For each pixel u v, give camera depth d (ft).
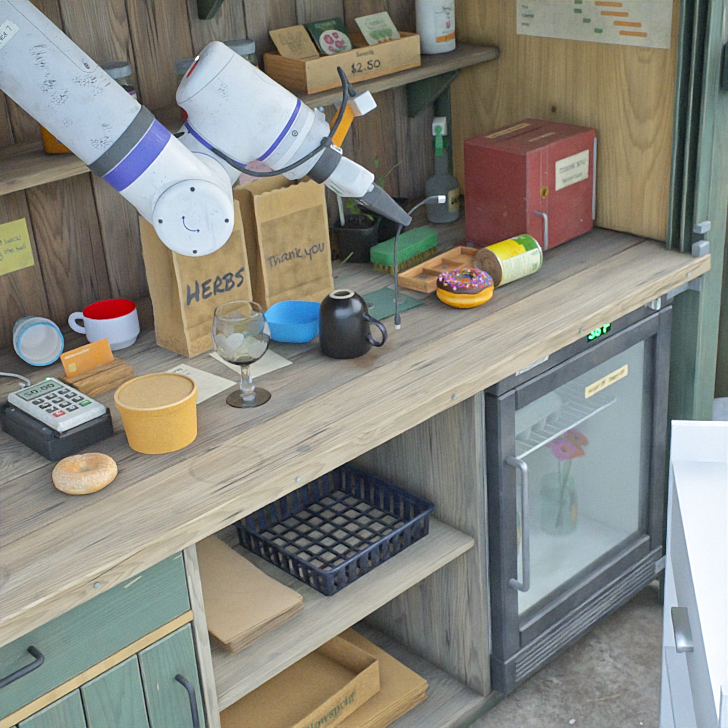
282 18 7.552
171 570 5.333
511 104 8.182
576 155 7.527
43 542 4.945
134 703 5.400
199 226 4.772
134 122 4.642
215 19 7.209
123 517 5.074
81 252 6.997
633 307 6.952
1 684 4.724
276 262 6.776
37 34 4.471
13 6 4.436
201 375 6.286
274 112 5.138
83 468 5.395
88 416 5.556
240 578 6.591
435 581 7.397
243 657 6.129
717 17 6.814
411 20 8.328
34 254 6.792
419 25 7.967
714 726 4.440
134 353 6.617
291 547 6.994
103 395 6.157
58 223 6.843
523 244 7.130
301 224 6.818
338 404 5.886
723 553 5.180
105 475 5.286
